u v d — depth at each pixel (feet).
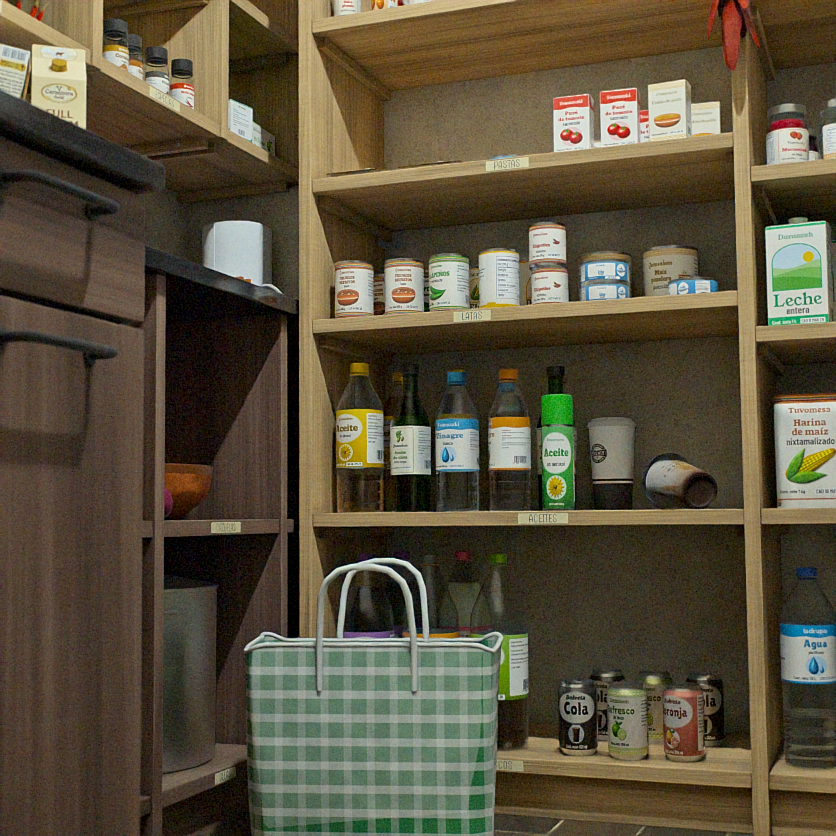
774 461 7.375
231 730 7.382
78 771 4.161
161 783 6.078
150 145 7.847
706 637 7.695
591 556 7.980
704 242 7.867
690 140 6.766
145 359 6.194
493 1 7.222
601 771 6.699
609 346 8.033
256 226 8.423
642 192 7.615
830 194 6.922
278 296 7.285
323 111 7.748
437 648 6.016
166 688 6.547
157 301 6.198
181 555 7.581
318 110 7.679
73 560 4.176
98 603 4.298
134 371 4.553
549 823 6.747
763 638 6.444
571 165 7.012
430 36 7.696
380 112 8.630
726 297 6.641
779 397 6.729
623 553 7.910
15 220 3.960
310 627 7.338
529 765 6.838
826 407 6.579
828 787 6.296
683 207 7.928
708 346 7.813
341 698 6.033
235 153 8.086
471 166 7.199
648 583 7.842
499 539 8.201
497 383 7.860
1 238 3.894
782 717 7.270
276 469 7.397
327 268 7.721
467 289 7.405
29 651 3.949
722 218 7.838
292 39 8.740
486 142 8.424
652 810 6.675
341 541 7.771
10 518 3.887
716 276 7.826
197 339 7.647
